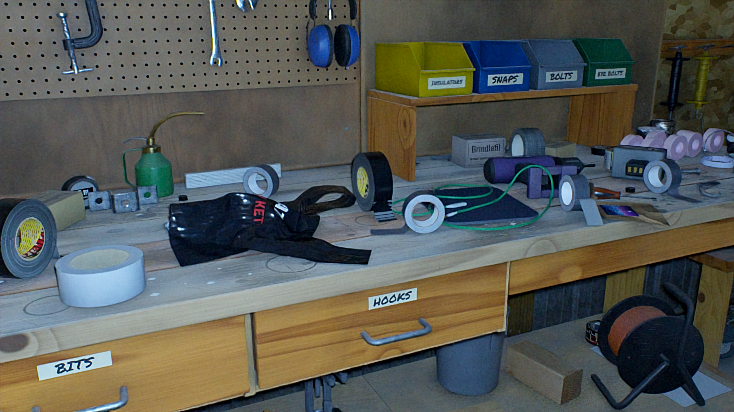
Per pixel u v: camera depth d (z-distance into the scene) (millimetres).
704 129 2429
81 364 833
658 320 1644
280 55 1489
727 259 2002
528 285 1171
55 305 845
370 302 1005
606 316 1781
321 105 1589
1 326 788
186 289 892
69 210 1168
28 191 1355
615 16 1922
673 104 2193
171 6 1359
